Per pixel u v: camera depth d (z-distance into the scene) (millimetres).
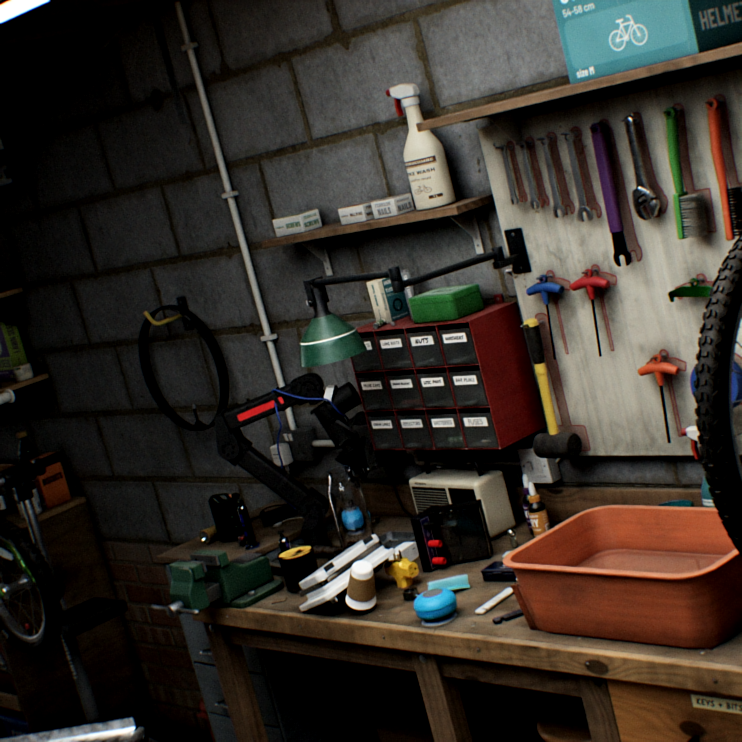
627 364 3109
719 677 2422
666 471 3174
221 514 3864
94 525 5022
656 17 2607
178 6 3829
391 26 3349
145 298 4386
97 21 4111
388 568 3255
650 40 2632
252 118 3790
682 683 2484
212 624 3537
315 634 3202
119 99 4175
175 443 4510
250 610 3358
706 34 2580
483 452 3559
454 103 3285
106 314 4565
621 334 3096
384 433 3607
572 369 3222
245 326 4079
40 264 4754
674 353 3013
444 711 3004
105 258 4474
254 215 3904
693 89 2793
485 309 3329
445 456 3660
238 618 3401
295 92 3645
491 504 3403
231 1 3711
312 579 3162
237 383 4187
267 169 3810
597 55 2727
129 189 4274
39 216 4669
